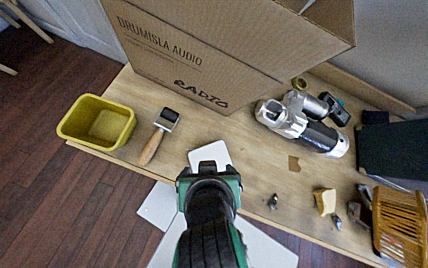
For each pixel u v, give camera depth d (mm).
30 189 918
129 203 1015
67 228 901
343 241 397
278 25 137
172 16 181
